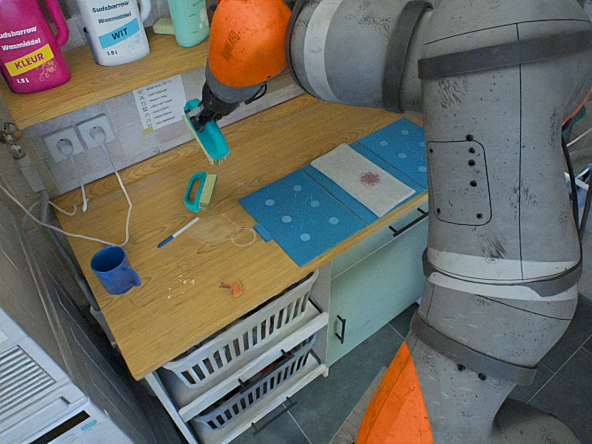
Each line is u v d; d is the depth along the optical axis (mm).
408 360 412
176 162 1400
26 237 1132
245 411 1609
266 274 1074
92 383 949
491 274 362
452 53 331
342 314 1509
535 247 351
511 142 330
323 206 1229
